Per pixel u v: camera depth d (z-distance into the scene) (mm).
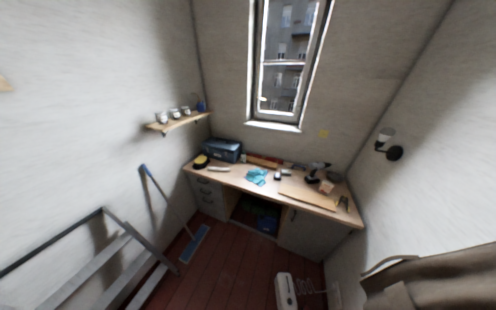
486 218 376
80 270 698
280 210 1854
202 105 1226
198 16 1041
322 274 1211
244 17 935
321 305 1086
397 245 608
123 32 690
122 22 678
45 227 589
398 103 800
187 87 1159
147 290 960
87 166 673
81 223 674
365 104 929
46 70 507
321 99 1014
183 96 1140
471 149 439
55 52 517
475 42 495
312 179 1106
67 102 570
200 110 1238
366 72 844
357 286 787
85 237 727
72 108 587
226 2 930
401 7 674
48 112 532
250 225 1658
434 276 433
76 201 663
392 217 665
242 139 1508
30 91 486
